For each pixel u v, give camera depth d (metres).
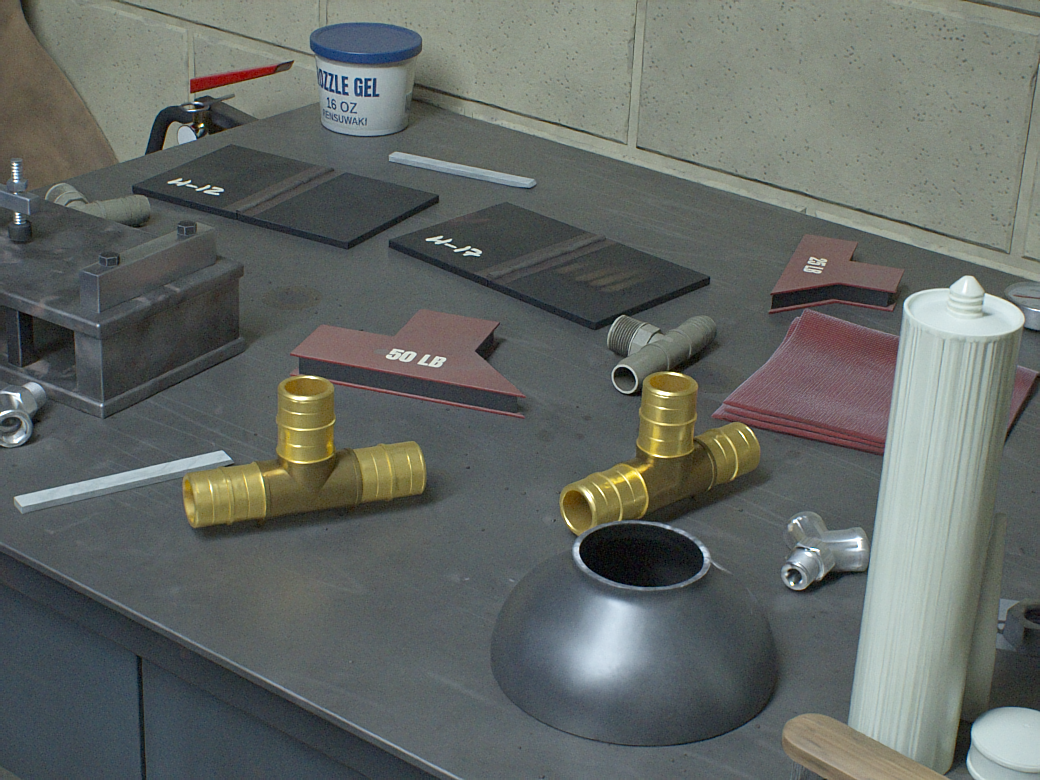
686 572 1.068
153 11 2.052
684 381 1.145
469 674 1.011
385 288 1.446
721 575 1.008
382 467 1.137
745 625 0.990
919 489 0.885
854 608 1.084
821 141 1.617
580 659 0.964
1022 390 1.321
